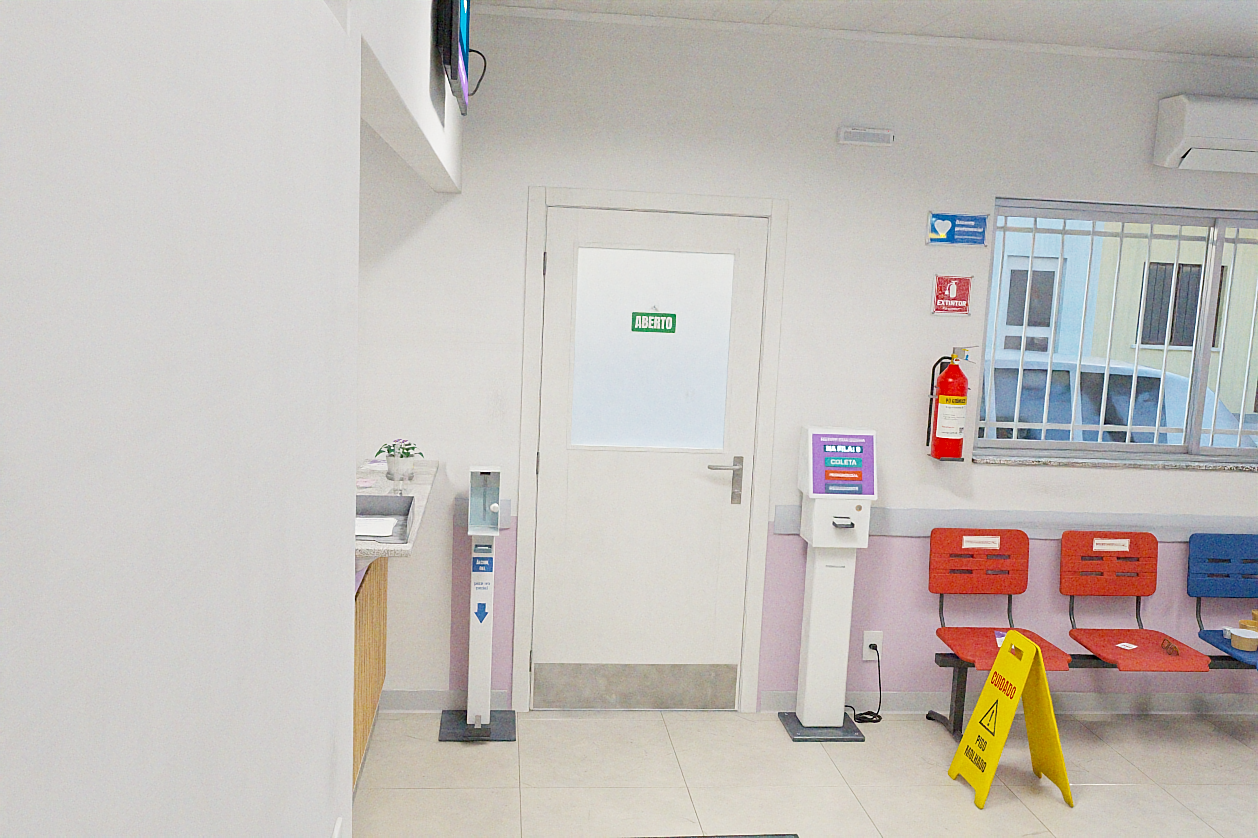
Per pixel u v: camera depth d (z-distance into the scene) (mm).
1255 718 4979
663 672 4726
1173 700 4985
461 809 3827
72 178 448
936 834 3805
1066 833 3853
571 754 4296
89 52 462
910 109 4489
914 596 4794
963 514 4750
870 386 4639
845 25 4319
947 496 4744
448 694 4636
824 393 4623
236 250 727
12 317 397
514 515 4563
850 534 4449
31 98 407
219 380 693
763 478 4636
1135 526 4840
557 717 4640
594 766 4202
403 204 4340
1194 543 4811
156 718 583
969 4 3904
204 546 669
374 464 4339
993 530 4713
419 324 4413
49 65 422
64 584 453
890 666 4830
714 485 4632
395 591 4558
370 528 3292
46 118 421
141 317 539
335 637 1238
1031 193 4591
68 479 453
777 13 4171
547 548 4597
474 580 4416
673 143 4412
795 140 4460
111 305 497
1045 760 4166
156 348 564
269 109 814
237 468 748
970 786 4179
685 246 4476
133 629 541
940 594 4720
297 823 1026
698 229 4472
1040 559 4830
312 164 1001
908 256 4576
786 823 3833
